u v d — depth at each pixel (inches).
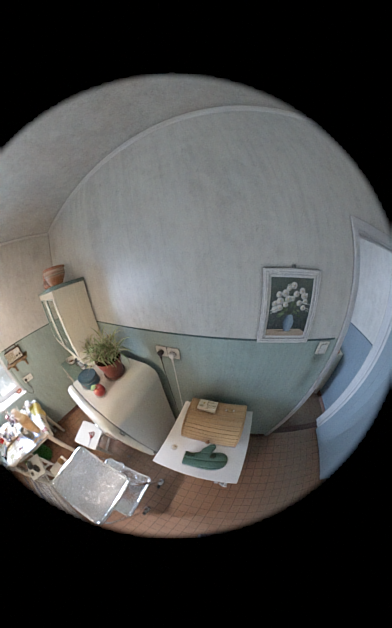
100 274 32.66
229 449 16.89
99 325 43.34
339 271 8.87
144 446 24.80
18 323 33.75
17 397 22.35
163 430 35.32
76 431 39.04
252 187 11.83
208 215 16.85
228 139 8.25
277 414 23.99
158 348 32.37
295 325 16.05
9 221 14.58
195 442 21.13
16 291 32.71
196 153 12.03
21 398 24.70
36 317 43.76
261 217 13.45
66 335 32.56
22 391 27.41
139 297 29.11
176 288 24.23
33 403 27.04
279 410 23.19
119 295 31.97
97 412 18.99
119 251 26.82
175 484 18.03
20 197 10.63
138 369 31.94
